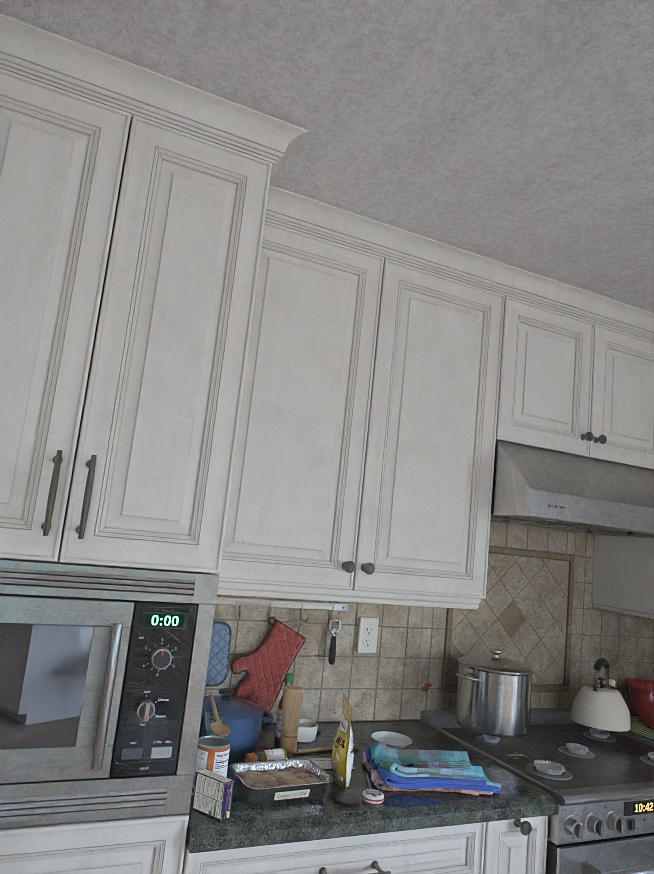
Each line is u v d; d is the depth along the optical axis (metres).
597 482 2.080
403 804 1.486
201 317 1.389
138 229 1.349
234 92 1.397
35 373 1.244
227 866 1.310
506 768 1.812
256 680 1.942
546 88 1.288
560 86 1.278
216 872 1.297
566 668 2.501
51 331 1.267
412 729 2.096
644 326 2.381
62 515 1.232
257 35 1.228
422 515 1.903
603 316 2.301
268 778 1.473
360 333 1.873
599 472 2.148
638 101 1.297
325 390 1.808
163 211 1.382
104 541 1.262
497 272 2.099
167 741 1.271
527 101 1.330
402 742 1.928
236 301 1.427
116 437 1.294
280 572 1.703
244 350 1.424
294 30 1.207
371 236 1.915
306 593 1.755
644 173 1.532
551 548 2.536
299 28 1.200
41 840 1.169
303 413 1.773
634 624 2.683
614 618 2.639
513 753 1.980
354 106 1.401
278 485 1.722
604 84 1.261
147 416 1.320
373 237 1.917
